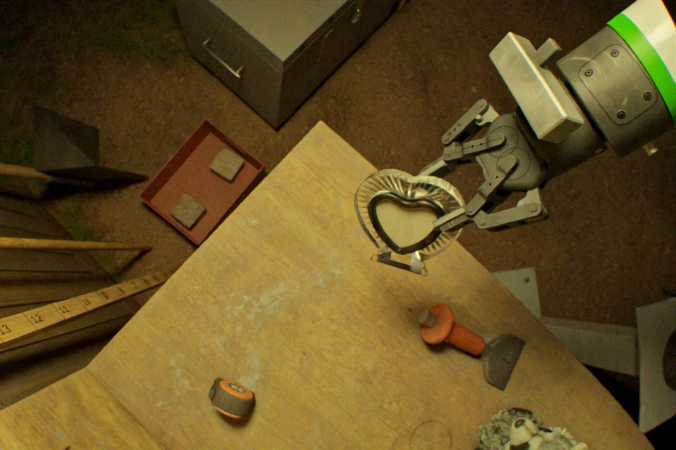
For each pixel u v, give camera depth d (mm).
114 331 1140
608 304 1570
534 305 1555
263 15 1094
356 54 1709
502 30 1740
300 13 1095
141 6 1732
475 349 648
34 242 805
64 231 1540
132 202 1606
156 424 662
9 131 1643
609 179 1649
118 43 1705
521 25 1747
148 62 1692
